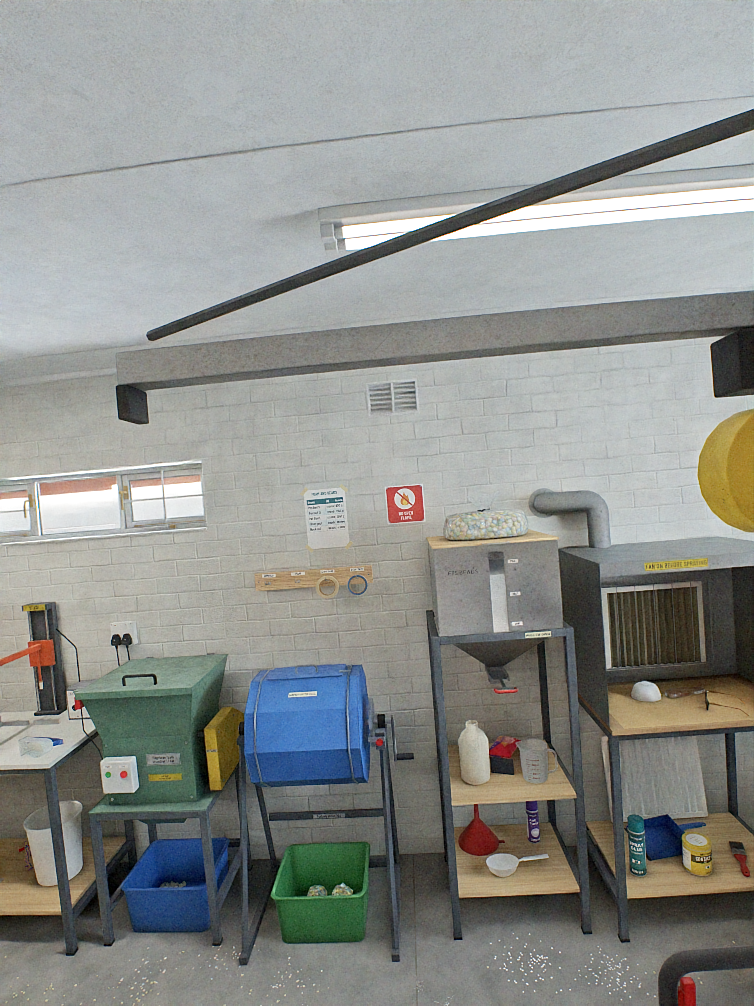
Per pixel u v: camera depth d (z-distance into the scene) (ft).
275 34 2.836
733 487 1.897
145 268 5.484
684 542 8.066
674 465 8.568
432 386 8.764
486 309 7.605
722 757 8.651
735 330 1.956
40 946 7.498
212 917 7.335
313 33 2.851
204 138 3.616
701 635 8.123
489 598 7.029
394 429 8.821
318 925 7.237
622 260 6.254
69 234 4.682
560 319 1.948
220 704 9.130
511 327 1.960
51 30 2.672
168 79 3.076
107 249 5.016
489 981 6.461
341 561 8.935
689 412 8.530
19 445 9.216
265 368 2.019
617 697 7.718
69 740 7.904
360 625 8.947
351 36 2.891
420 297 6.979
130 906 7.628
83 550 9.199
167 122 3.429
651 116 3.729
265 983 6.683
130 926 7.800
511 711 8.837
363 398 8.836
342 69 3.120
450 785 7.085
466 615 7.054
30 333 7.033
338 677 7.533
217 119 3.446
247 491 8.996
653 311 1.928
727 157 4.283
